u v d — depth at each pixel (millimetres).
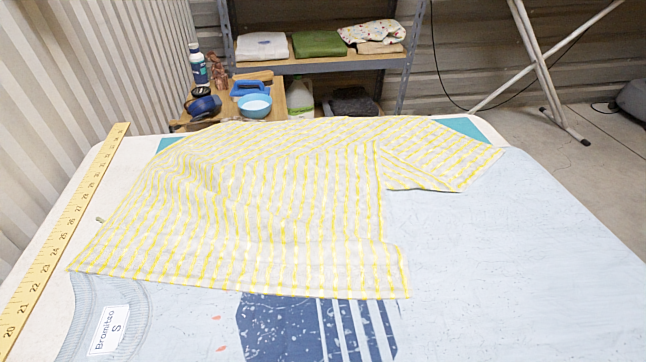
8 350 319
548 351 292
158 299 340
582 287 336
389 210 423
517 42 1765
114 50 745
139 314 328
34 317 346
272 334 310
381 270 348
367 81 1845
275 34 1515
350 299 334
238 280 349
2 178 416
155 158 519
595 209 1405
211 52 1153
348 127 570
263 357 295
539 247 374
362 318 319
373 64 1393
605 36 1792
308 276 350
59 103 544
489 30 1689
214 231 400
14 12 460
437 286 342
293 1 1517
